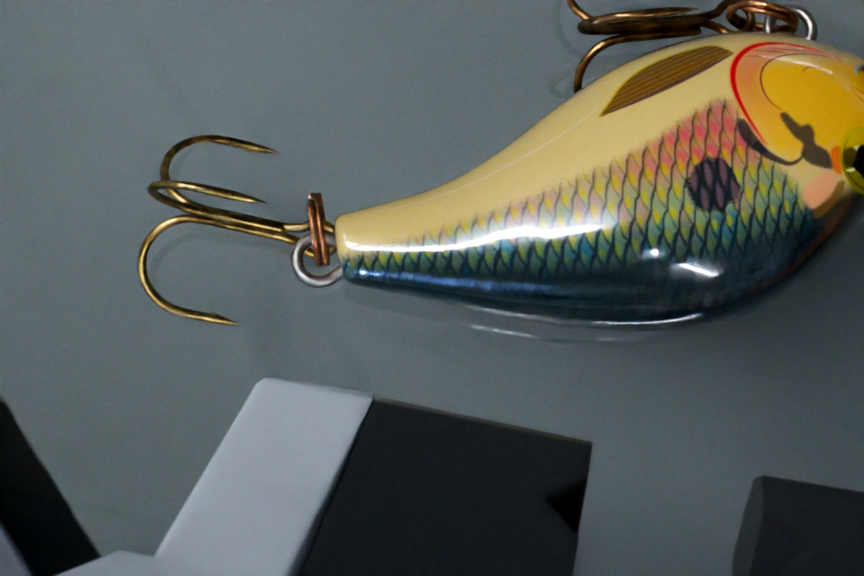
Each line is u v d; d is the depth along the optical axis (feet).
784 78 0.456
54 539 0.500
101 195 0.521
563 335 0.524
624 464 0.518
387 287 0.462
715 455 0.521
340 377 0.516
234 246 0.521
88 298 0.514
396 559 0.195
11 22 0.528
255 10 0.536
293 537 0.195
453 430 0.225
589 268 0.449
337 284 0.521
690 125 0.449
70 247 0.517
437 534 0.201
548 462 0.222
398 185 0.529
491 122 0.535
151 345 0.513
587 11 0.544
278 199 0.525
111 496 0.504
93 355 0.511
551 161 0.455
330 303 0.520
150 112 0.527
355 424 0.223
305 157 0.528
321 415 0.224
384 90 0.534
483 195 0.457
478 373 0.520
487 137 0.534
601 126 0.455
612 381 0.522
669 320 0.458
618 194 0.447
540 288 0.453
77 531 0.501
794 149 0.448
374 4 0.539
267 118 0.529
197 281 0.518
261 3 0.536
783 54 0.462
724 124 0.449
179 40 0.532
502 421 0.517
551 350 0.523
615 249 0.447
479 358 0.520
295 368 0.515
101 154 0.523
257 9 0.536
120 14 0.532
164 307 0.478
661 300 0.451
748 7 0.478
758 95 0.452
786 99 0.452
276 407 0.224
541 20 0.542
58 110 0.524
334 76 0.534
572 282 0.451
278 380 0.231
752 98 0.452
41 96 0.525
